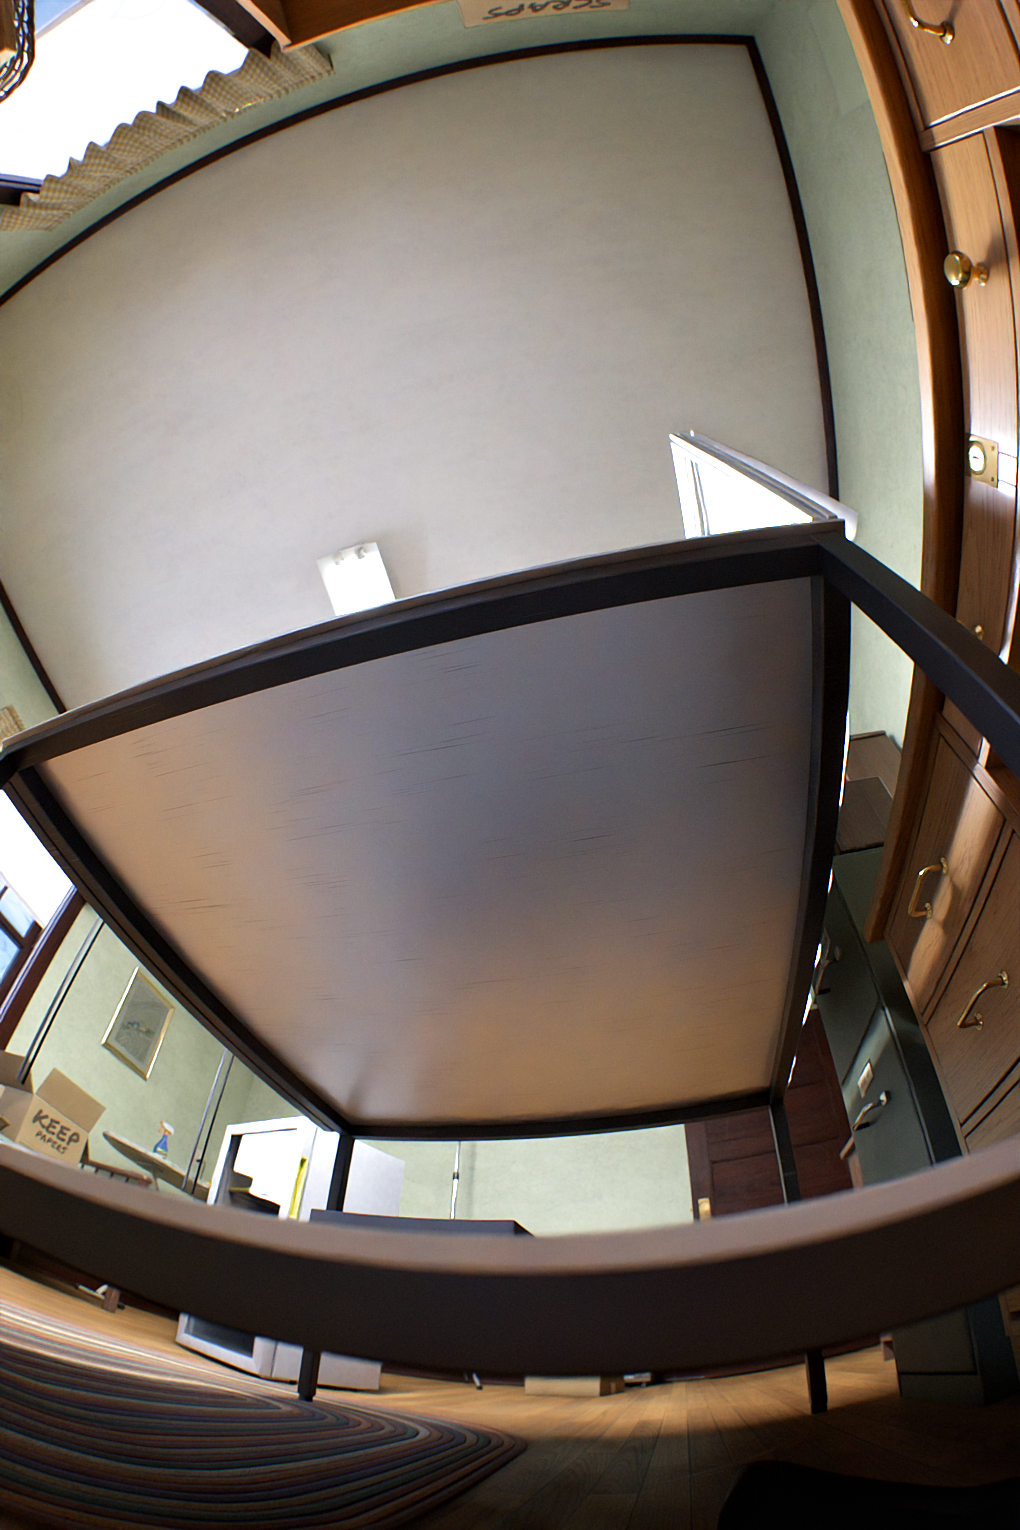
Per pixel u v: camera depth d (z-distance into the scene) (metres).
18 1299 0.732
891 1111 0.783
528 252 1.618
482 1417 0.948
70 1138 1.776
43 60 0.363
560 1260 0.134
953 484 0.447
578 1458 0.532
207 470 2.103
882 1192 0.123
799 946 0.830
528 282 1.691
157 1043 3.070
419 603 0.571
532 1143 3.240
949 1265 0.099
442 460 2.118
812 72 0.822
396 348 1.846
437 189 1.457
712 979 0.927
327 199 1.455
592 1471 0.453
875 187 0.950
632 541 2.296
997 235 0.237
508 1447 0.596
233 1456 0.318
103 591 2.411
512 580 0.556
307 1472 0.331
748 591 0.550
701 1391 1.365
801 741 0.651
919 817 0.682
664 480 2.136
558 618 0.578
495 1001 0.974
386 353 1.856
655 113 1.226
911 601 0.367
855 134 0.871
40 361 1.692
